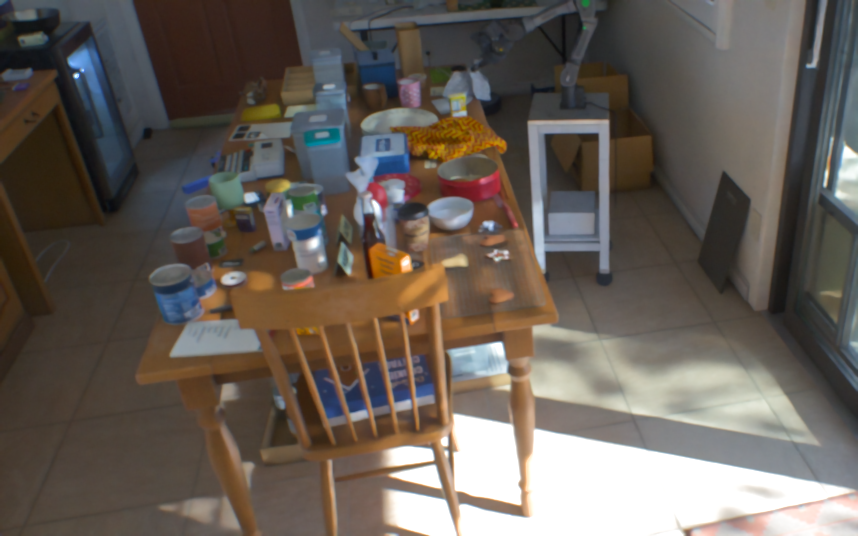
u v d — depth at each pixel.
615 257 3.544
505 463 2.493
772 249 3.033
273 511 2.348
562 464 2.485
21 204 3.786
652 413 2.674
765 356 2.922
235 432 2.638
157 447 2.586
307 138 2.368
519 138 4.734
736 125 3.102
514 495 2.381
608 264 3.282
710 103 3.336
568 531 2.264
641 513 2.313
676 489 2.388
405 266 1.777
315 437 1.966
